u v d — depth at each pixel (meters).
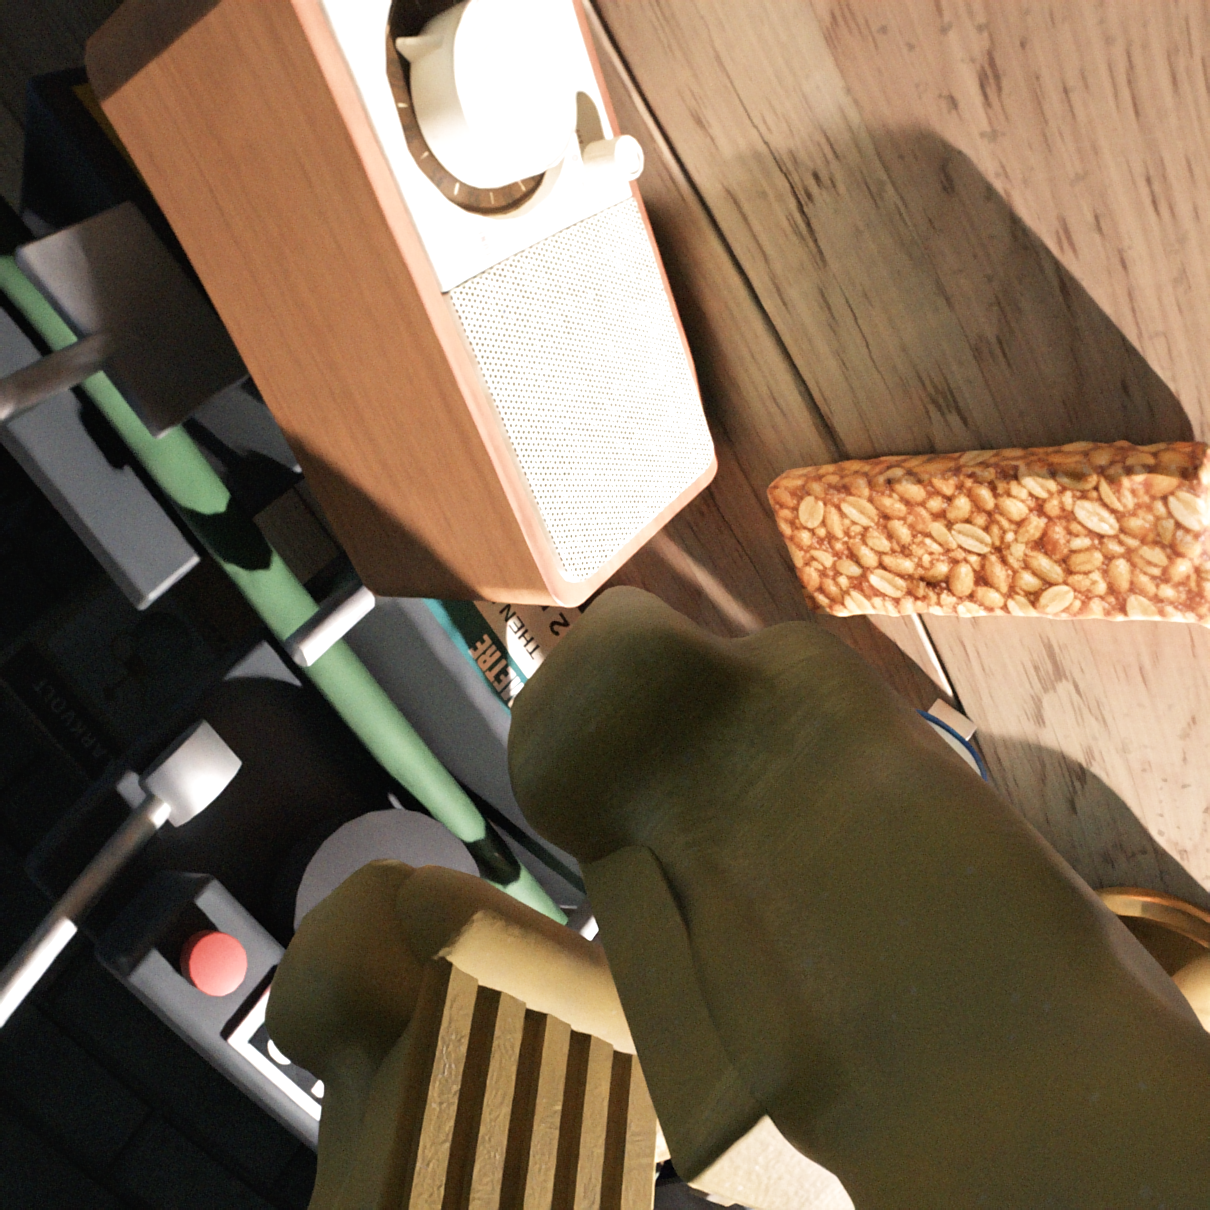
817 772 0.052
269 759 0.331
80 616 0.402
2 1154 0.510
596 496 0.217
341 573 0.304
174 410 0.227
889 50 0.154
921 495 0.225
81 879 0.253
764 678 0.056
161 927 0.248
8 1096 0.514
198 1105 0.613
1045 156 0.157
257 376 0.204
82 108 0.209
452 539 0.219
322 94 0.134
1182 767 0.262
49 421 0.258
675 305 0.230
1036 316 0.186
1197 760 0.257
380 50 0.135
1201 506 0.187
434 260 0.160
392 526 0.227
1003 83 0.150
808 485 0.241
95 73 0.155
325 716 0.346
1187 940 0.296
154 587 0.293
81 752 0.411
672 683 0.054
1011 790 0.308
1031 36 0.142
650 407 0.223
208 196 0.164
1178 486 0.186
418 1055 0.068
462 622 0.307
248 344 0.196
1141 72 0.138
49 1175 0.533
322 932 0.070
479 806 0.377
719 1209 0.649
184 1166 0.605
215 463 0.298
